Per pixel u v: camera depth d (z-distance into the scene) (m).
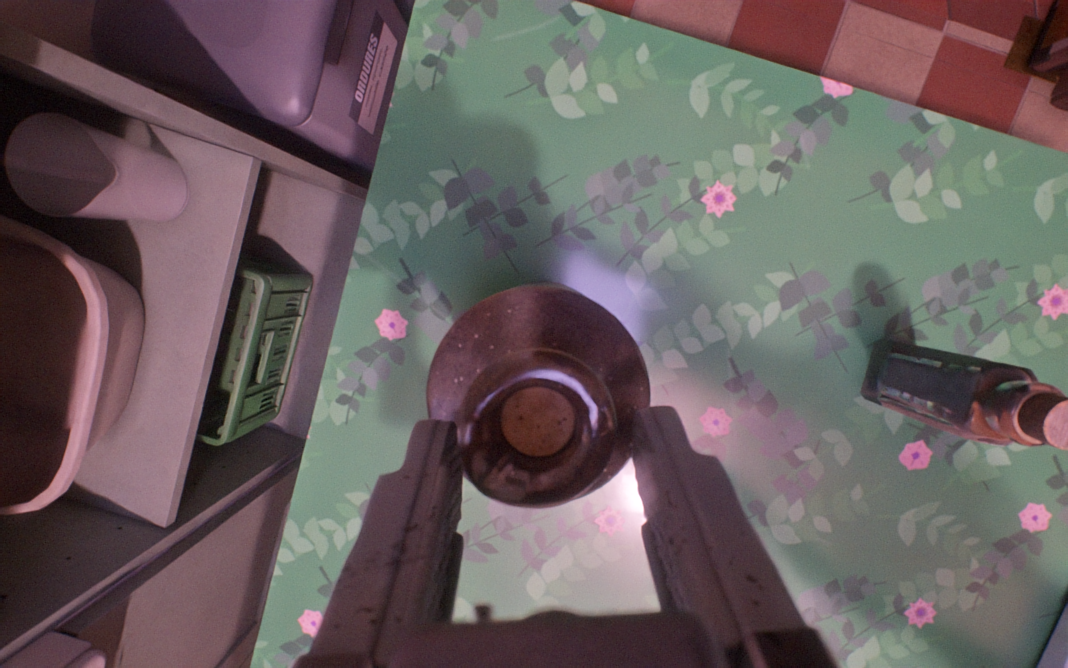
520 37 0.253
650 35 0.251
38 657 0.447
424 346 0.274
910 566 0.282
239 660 0.920
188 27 0.591
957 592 0.284
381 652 0.081
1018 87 1.011
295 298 0.919
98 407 0.520
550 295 0.150
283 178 0.904
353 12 0.656
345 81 0.691
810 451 0.276
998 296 0.263
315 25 0.599
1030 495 0.276
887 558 0.282
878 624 0.287
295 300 0.882
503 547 0.287
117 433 0.606
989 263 0.261
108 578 0.530
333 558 0.291
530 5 0.251
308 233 0.915
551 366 0.121
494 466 0.126
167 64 0.603
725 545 0.094
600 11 0.251
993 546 0.280
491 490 0.124
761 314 0.267
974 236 0.259
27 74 0.406
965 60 1.007
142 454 0.609
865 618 0.287
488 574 0.290
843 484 0.278
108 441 0.608
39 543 0.542
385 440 0.281
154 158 0.565
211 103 0.671
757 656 0.075
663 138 0.257
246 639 0.921
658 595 0.114
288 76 0.601
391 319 0.272
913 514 0.279
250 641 0.945
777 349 0.269
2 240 0.578
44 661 0.446
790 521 0.281
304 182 0.904
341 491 0.285
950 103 1.017
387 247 0.268
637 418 0.142
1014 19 0.995
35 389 0.599
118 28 0.597
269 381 0.939
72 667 0.448
